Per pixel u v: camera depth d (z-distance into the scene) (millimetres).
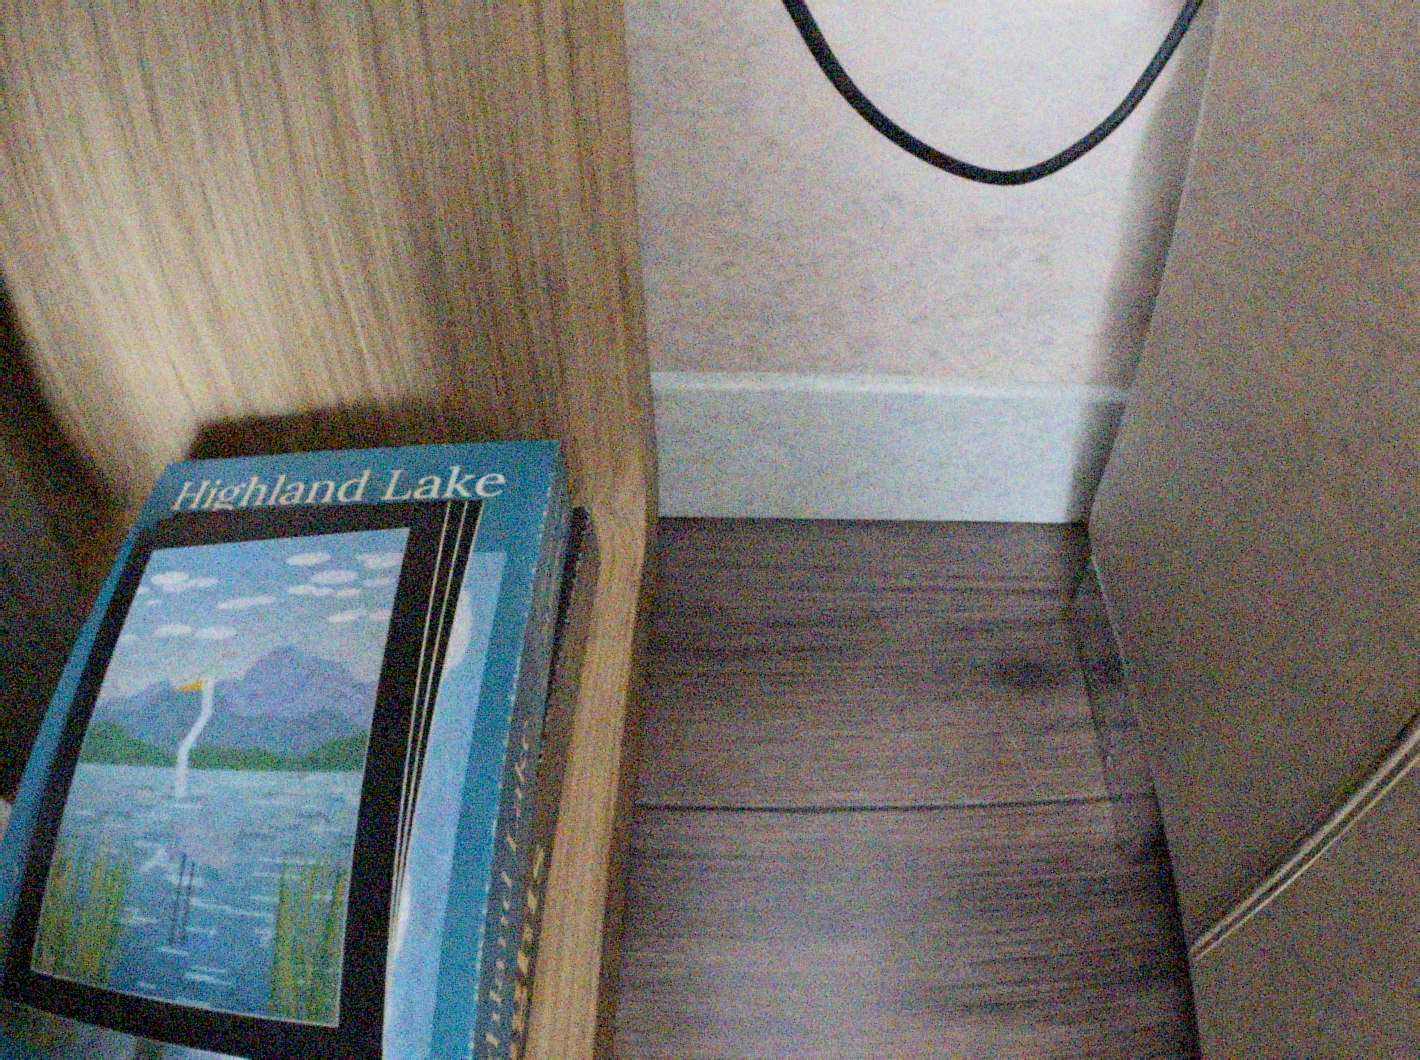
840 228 389
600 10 258
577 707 360
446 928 211
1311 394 209
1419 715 157
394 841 222
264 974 192
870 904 357
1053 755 403
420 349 365
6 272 314
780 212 384
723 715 424
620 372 375
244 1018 182
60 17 225
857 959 340
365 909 207
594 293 346
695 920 353
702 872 369
